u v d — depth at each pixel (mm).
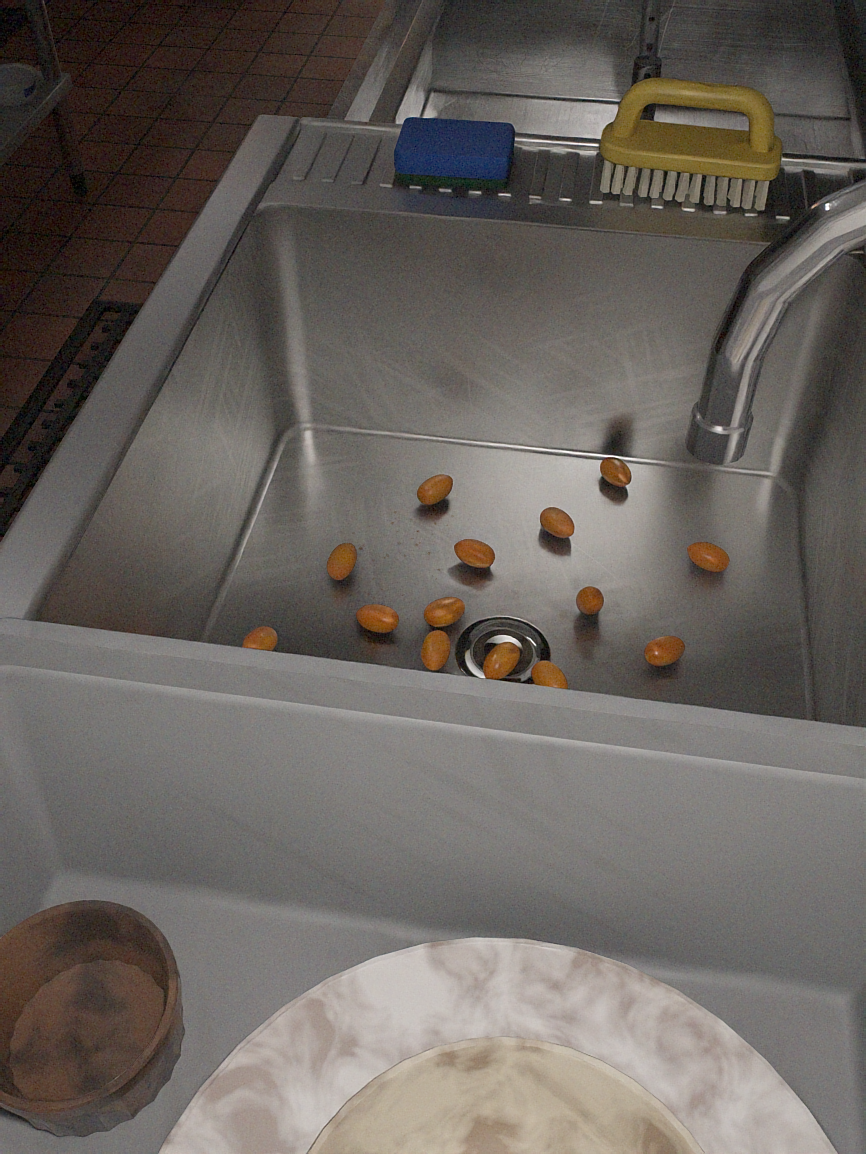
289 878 498
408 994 456
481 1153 409
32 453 2058
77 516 686
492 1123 410
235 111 3012
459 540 1015
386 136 1045
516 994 457
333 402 1100
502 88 1662
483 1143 410
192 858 501
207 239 905
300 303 1022
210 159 2828
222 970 493
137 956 480
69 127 2575
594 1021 450
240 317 939
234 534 996
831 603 872
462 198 958
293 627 945
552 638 937
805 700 893
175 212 2649
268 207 950
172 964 447
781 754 408
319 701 431
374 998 454
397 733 431
